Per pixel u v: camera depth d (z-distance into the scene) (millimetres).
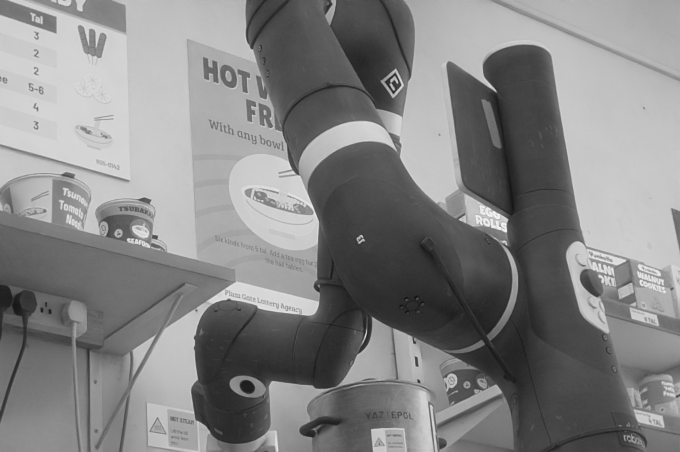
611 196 3937
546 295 1645
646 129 4168
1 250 2362
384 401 2771
